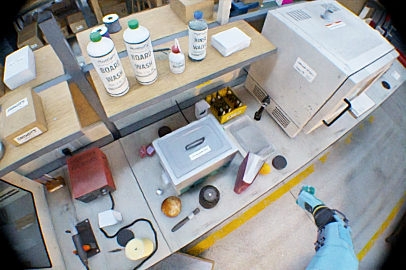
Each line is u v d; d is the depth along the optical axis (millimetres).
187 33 926
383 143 2276
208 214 970
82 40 879
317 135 1223
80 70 751
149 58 660
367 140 2284
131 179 1035
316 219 592
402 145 2278
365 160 2148
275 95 1130
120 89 696
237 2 1376
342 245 335
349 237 412
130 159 1088
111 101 711
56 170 1032
